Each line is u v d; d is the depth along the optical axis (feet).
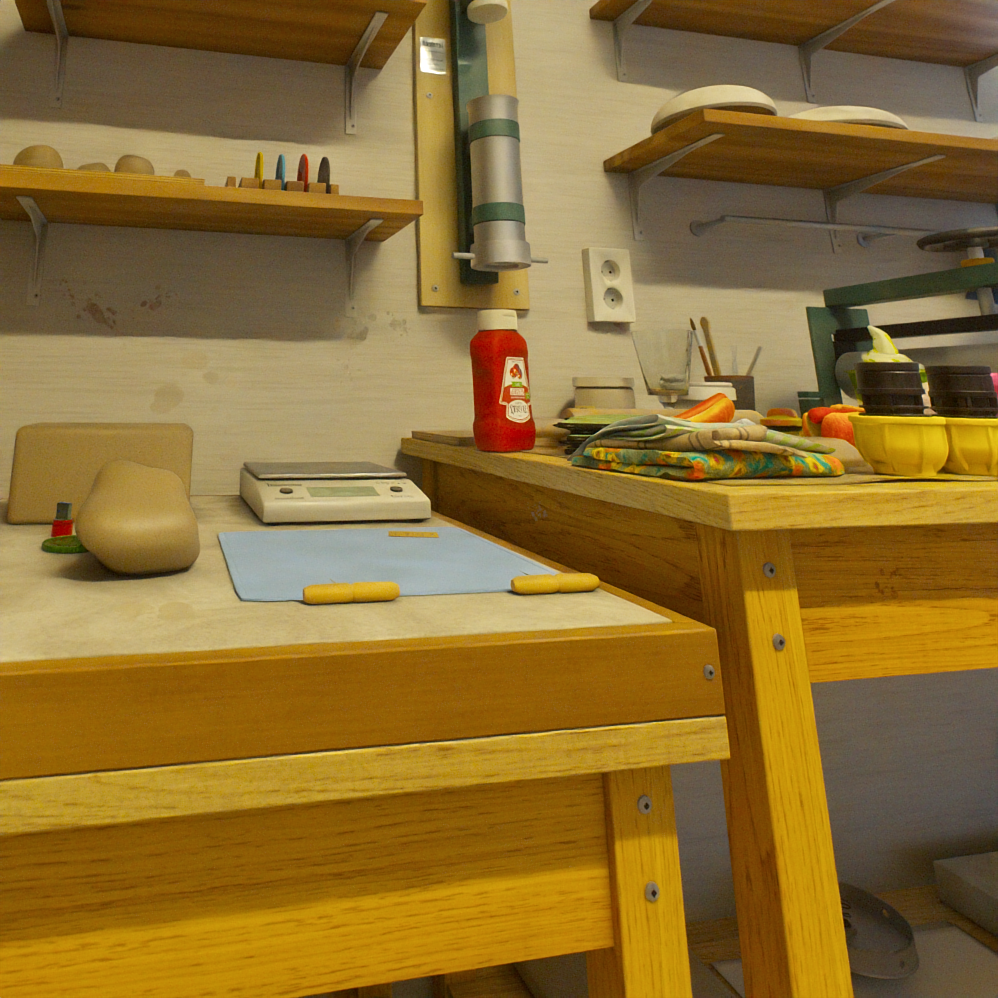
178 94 4.046
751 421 3.218
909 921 3.420
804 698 1.615
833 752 3.906
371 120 4.258
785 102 4.955
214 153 4.005
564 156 4.476
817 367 3.864
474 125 3.918
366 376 3.876
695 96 4.001
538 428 3.035
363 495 2.802
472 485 3.146
